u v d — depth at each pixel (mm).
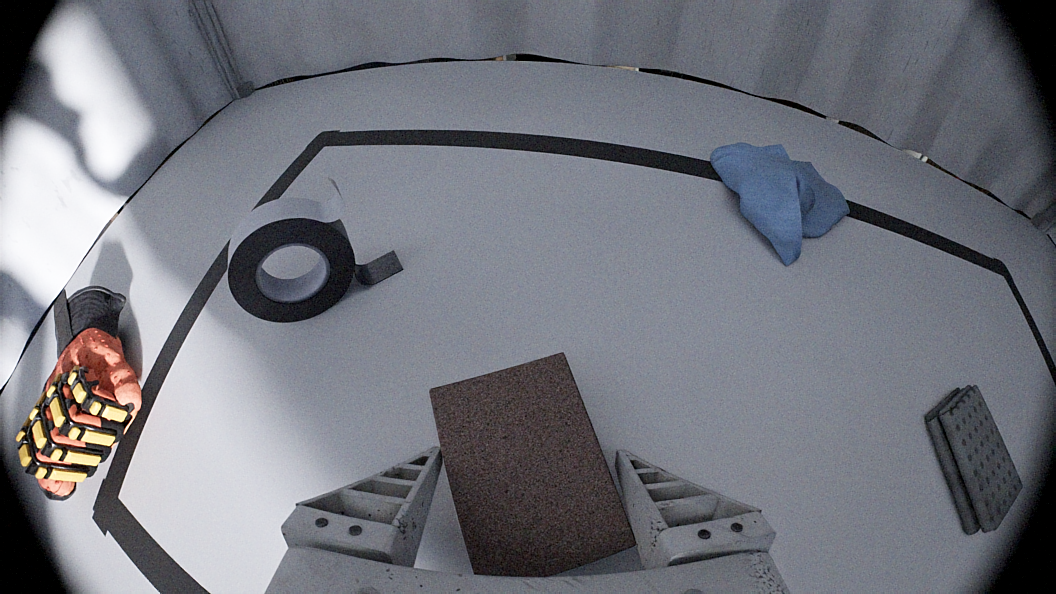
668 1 364
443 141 341
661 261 243
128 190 382
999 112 228
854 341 196
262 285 186
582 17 402
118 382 157
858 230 260
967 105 263
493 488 143
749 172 258
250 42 485
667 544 91
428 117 376
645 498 117
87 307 176
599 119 357
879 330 198
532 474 146
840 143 356
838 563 117
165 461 158
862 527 125
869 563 111
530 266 244
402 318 225
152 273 266
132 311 237
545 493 141
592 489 141
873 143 370
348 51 508
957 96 266
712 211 272
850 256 241
